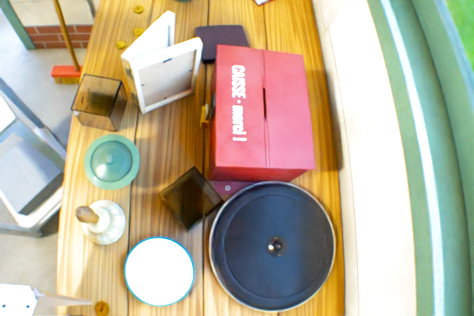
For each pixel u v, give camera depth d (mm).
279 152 498
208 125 573
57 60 1547
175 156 595
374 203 513
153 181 574
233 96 512
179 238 553
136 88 509
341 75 645
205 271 544
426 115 409
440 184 380
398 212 446
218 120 496
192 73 572
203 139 615
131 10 676
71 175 549
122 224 534
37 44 1503
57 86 1506
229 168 500
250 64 537
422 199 380
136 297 495
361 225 549
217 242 543
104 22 655
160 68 501
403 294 408
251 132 500
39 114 1446
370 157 534
